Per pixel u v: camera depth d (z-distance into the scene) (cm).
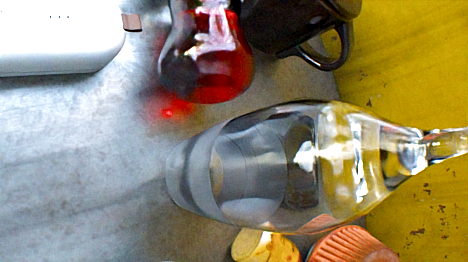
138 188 17.8
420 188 20.0
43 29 15.0
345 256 16.3
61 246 15.4
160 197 18.2
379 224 24.0
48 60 15.5
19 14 14.7
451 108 17.2
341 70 27.7
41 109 17.1
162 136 19.3
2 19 14.3
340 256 16.7
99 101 18.4
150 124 19.2
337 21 18.4
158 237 17.4
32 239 15.0
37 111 16.9
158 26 21.5
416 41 19.8
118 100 18.9
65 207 16.1
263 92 23.7
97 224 16.4
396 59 21.9
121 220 17.0
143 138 18.8
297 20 19.8
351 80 26.8
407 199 21.2
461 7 15.3
